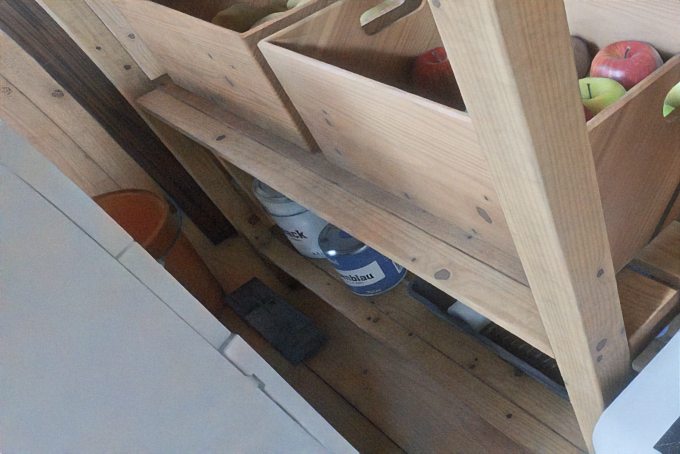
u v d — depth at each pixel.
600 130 0.413
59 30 1.180
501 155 0.315
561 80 0.288
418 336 0.977
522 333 0.494
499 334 0.904
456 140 0.472
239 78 0.725
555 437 0.807
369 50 0.692
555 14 0.267
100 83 1.236
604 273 0.396
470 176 0.499
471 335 0.921
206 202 1.420
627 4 0.656
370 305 1.039
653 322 0.486
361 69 0.695
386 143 0.568
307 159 0.736
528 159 0.301
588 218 0.355
